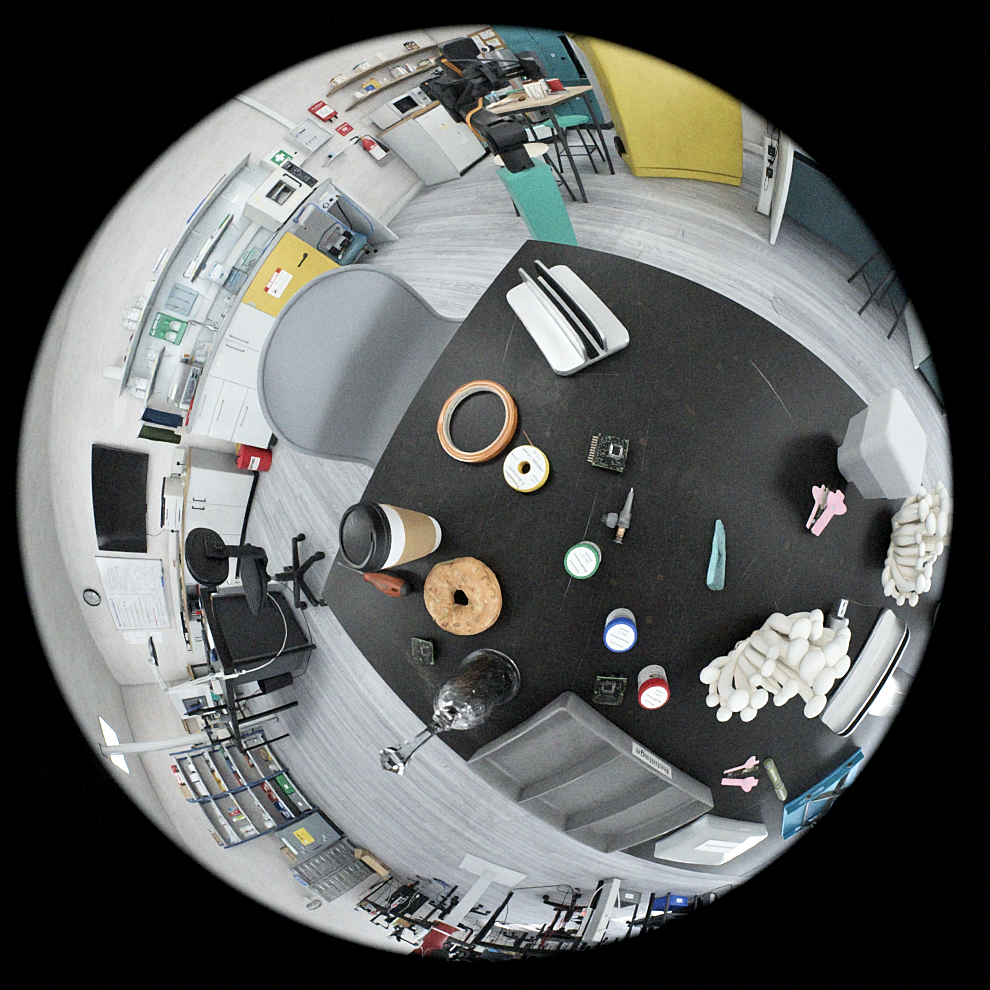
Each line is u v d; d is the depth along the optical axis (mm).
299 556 1751
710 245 706
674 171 669
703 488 204
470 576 267
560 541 260
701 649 184
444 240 1460
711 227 683
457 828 978
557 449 269
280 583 1786
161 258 535
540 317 277
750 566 174
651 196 823
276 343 462
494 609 261
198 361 1364
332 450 639
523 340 296
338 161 1073
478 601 263
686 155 496
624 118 411
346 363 591
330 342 543
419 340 673
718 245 684
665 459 222
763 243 540
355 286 500
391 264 1691
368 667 1359
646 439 231
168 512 1491
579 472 258
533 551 271
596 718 205
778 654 106
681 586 204
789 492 159
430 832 1059
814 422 142
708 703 136
